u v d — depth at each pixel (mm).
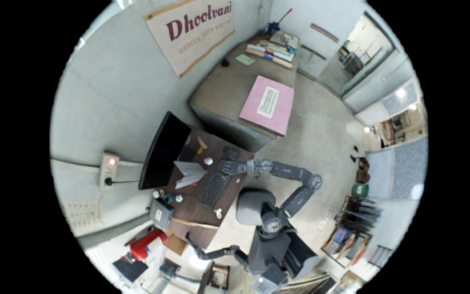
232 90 678
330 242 946
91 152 136
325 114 1626
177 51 357
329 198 1293
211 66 713
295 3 480
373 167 1130
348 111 1690
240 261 452
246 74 715
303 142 1498
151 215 517
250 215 1050
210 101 658
